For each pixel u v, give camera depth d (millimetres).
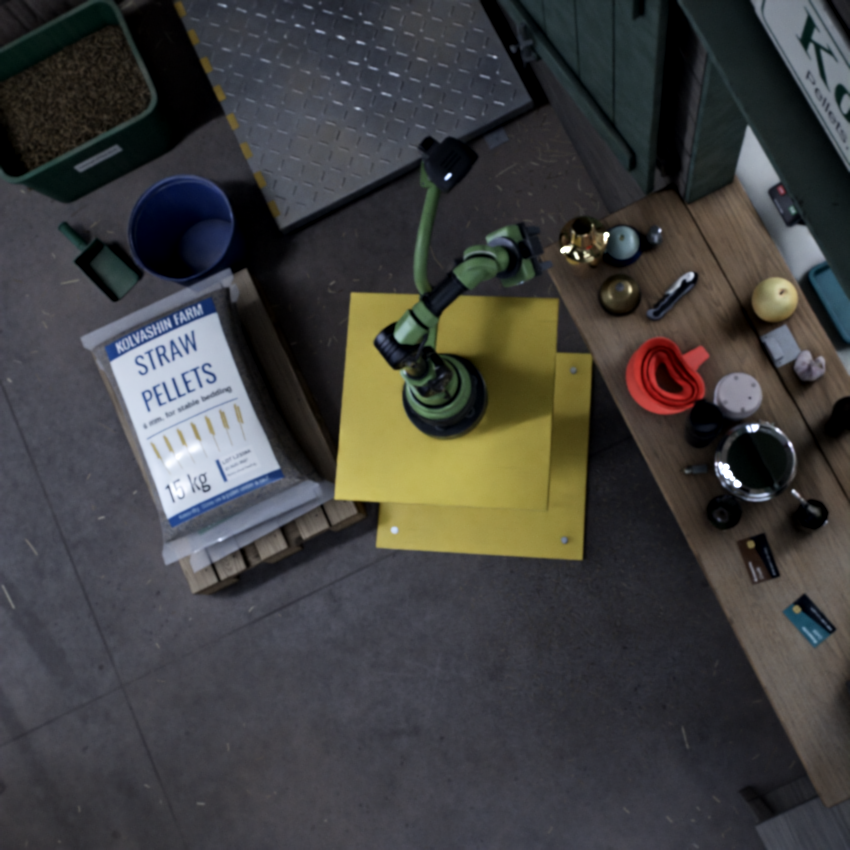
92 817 3370
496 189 3484
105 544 3490
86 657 3445
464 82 3460
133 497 3499
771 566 2278
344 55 3529
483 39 3473
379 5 3537
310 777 3299
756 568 2281
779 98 1492
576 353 3362
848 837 2483
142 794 3359
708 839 3124
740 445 2239
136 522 3486
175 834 3329
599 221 2270
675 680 3198
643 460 3301
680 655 3206
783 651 2251
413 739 3274
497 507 2551
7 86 3543
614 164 2964
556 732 3222
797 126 1483
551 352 2586
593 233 2207
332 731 3310
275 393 3335
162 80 3696
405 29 3513
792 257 2406
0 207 3709
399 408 2616
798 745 2222
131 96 3483
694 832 3132
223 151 3629
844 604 2249
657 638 3222
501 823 3206
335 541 3392
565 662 3247
